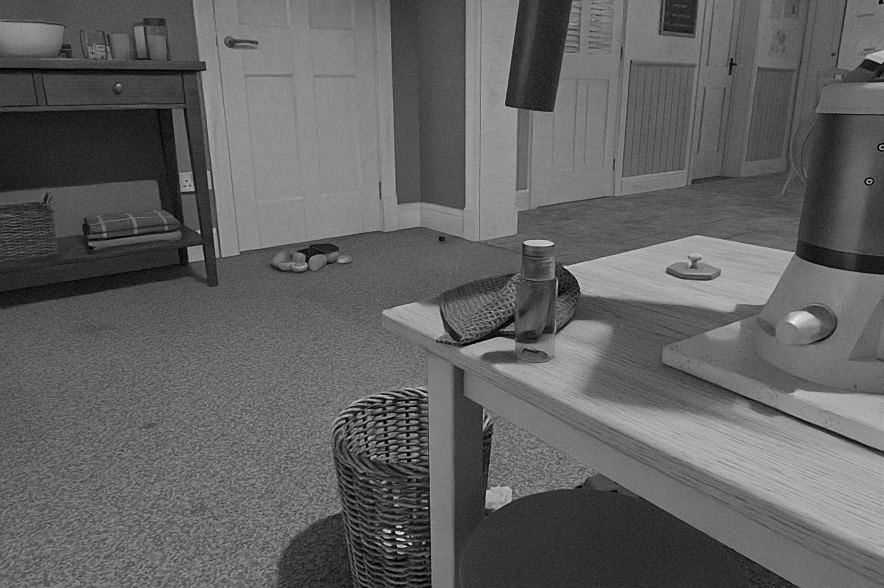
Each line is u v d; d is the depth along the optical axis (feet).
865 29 18.129
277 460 4.315
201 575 3.266
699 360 1.582
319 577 3.248
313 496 3.918
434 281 8.525
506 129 10.710
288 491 3.970
